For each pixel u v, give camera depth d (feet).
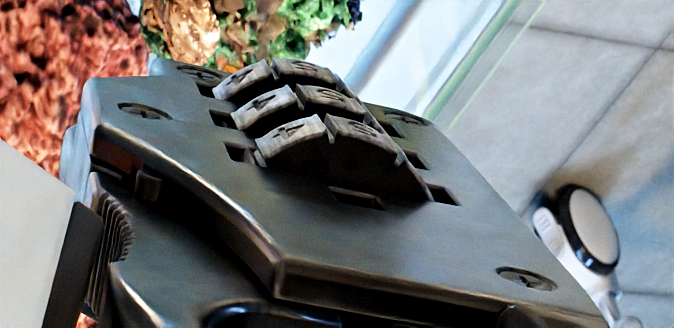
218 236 0.315
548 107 7.549
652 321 9.225
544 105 7.530
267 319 0.291
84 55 1.041
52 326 0.279
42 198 0.302
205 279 0.294
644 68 7.557
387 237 0.319
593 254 7.862
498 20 1.270
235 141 0.357
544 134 7.687
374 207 0.345
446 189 0.367
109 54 1.049
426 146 0.400
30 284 0.274
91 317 0.341
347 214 0.327
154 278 0.287
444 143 0.408
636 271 8.796
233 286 0.294
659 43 7.458
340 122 0.354
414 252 0.314
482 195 0.369
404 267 0.304
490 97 7.371
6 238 0.281
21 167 0.307
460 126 7.456
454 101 7.316
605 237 7.980
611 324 7.822
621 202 8.283
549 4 7.041
